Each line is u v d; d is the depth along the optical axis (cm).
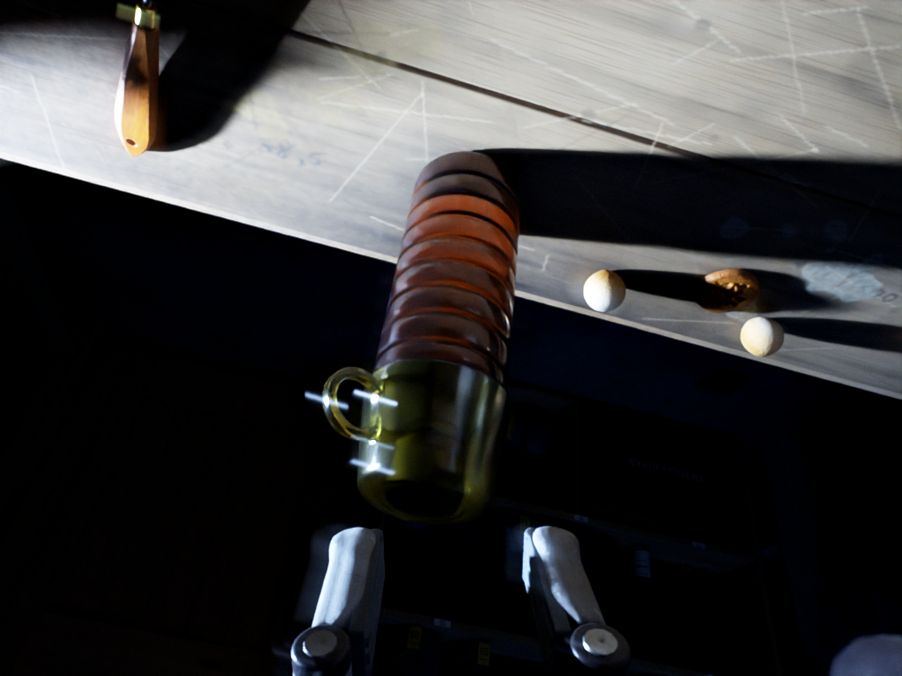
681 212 38.2
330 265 185.2
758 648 193.2
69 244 194.1
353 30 31.8
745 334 43.9
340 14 31.3
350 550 15.4
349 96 34.9
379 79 33.8
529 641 172.7
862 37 28.8
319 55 33.2
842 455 195.9
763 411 215.3
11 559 184.0
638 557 201.8
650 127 33.9
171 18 32.6
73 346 212.8
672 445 218.9
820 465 201.8
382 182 39.6
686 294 43.9
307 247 180.2
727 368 198.6
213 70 34.7
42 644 180.2
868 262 39.3
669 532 238.3
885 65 29.7
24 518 190.7
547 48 31.2
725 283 41.7
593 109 33.5
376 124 36.2
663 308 45.4
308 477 228.0
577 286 44.8
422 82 33.6
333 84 34.4
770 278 41.6
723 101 32.2
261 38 32.8
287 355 228.5
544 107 34.1
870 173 34.3
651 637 216.5
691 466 215.9
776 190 36.0
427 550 214.9
